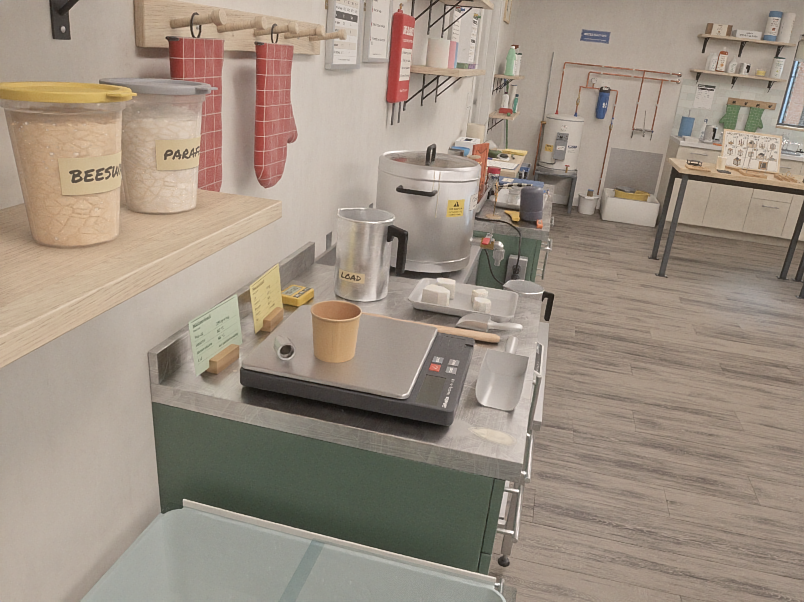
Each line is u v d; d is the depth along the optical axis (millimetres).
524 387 1174
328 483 1054
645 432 2765
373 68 2015
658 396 3088
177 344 1107
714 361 3532
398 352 1157
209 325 1110
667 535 2147
